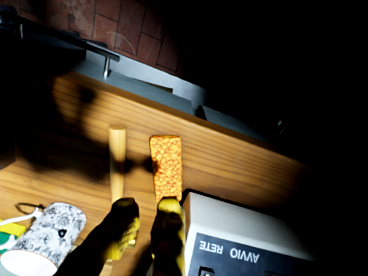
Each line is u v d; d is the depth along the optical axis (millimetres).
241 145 245
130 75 798
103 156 258
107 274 346
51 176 278
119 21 895
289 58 966
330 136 695
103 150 253
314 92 847
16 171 274
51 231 262
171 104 287
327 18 876
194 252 208
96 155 257
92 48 269
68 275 73
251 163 260
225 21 889
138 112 224
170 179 259
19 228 333
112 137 220
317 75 863
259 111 871
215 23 893
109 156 258
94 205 308
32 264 275
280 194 289
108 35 926
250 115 881
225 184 280
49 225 267
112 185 259
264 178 273
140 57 974
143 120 229
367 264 357
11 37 283
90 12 879
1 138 226
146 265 401
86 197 299
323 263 246
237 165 262
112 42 941
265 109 1027
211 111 354
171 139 227
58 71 212
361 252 364
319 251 258
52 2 862
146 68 782
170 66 994
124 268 409
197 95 837
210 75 1014
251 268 219
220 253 215
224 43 936
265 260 226
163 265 76
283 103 1031
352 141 611
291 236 264
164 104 272
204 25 898
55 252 252
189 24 897
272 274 223
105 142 246
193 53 961
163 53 963
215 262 211
